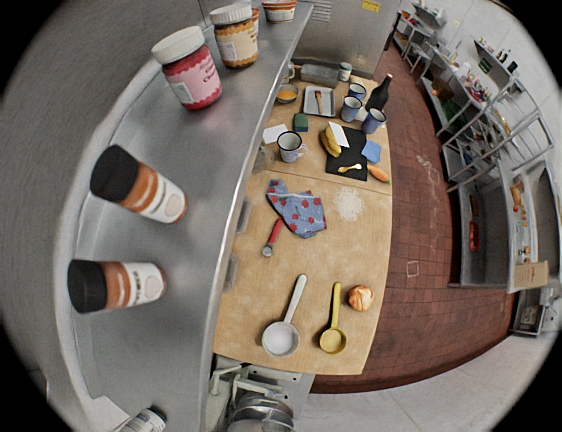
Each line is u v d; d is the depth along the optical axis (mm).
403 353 1156
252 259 623
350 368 489
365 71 897
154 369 137
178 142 226
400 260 1436
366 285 583
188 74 171
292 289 591
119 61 143
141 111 236
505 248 855
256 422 370
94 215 184
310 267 611
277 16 330
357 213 659
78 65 73
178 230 191
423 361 1082
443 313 1227
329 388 1065
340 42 736
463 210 1298
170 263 180
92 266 81
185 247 185
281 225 641
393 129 1849
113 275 97
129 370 130
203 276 176
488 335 954
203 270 178
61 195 120
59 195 116
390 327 1261
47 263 89
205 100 225
